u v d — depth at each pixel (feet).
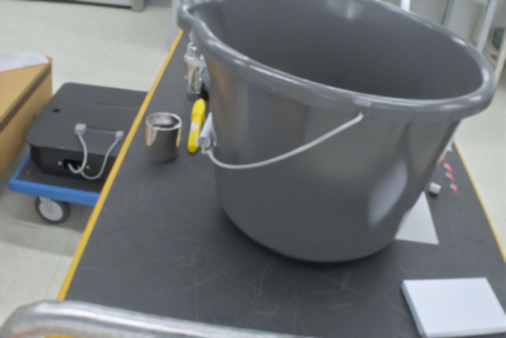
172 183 2.486
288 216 1.990
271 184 1.937
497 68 10.804
